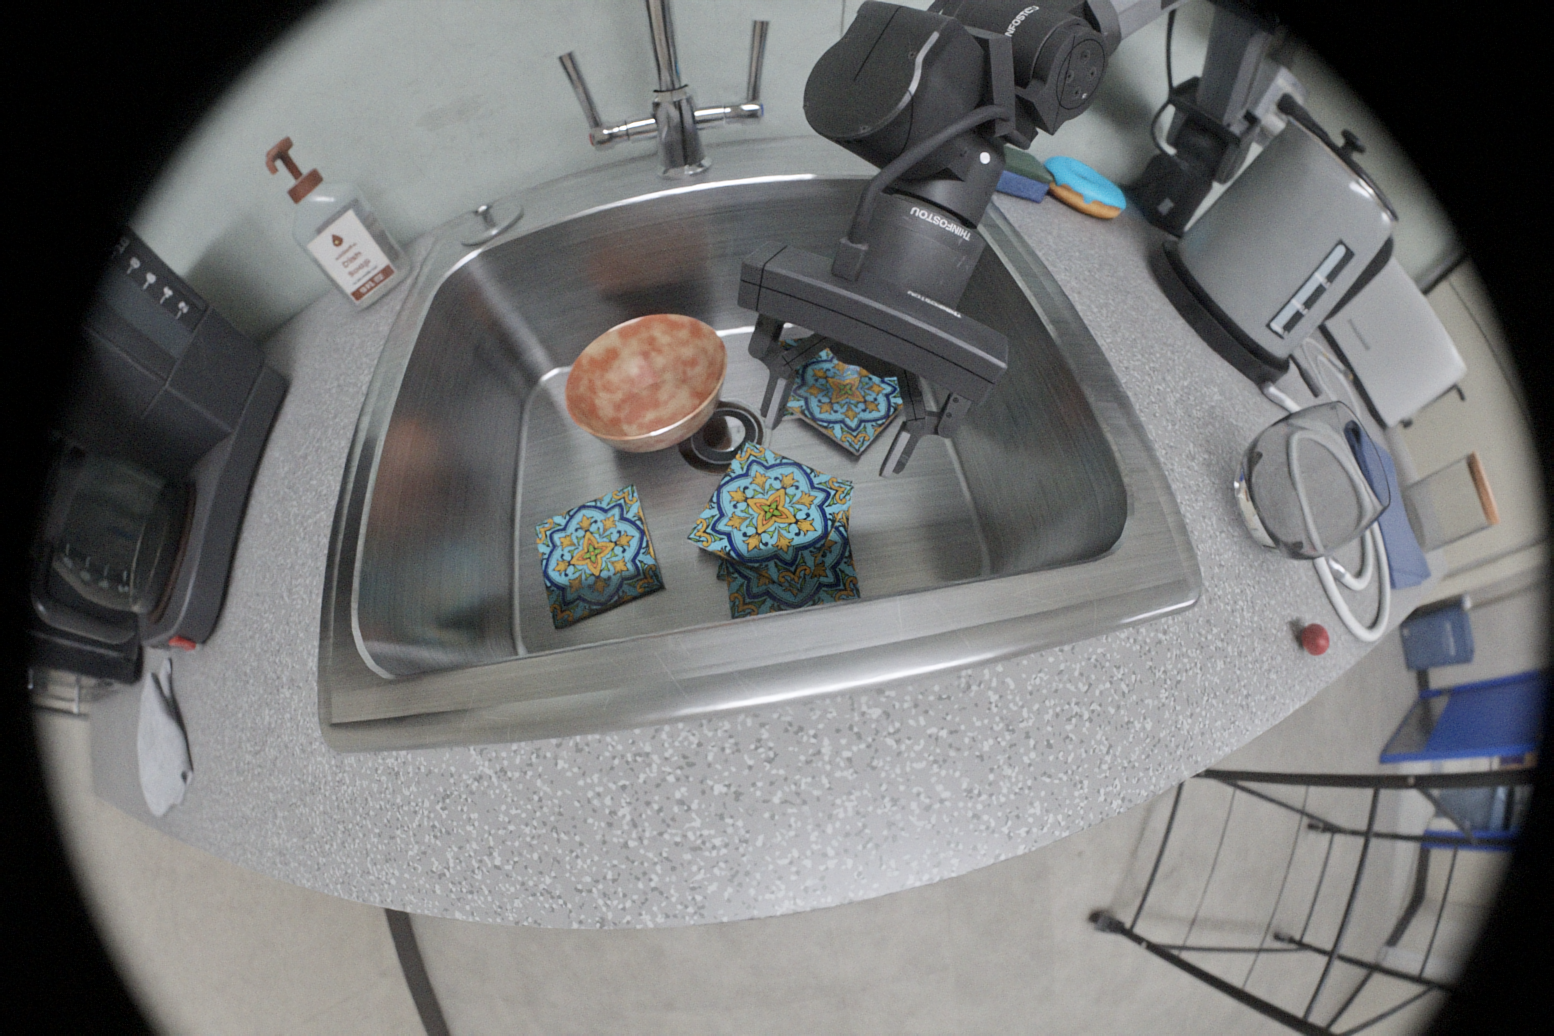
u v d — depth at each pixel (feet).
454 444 0.965
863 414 1.288
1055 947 2.978
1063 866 3.168
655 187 0.886
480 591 1.041
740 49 0.665
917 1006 2.887
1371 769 3.129
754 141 0.976
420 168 0.701
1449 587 1.050
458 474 0.982
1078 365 0.738
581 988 2.880
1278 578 0.649
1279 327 0.614
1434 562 0.701
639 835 0.550
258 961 1.123
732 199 0.938
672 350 1.287
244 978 0.926
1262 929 2.773
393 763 0.557
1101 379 0.733
